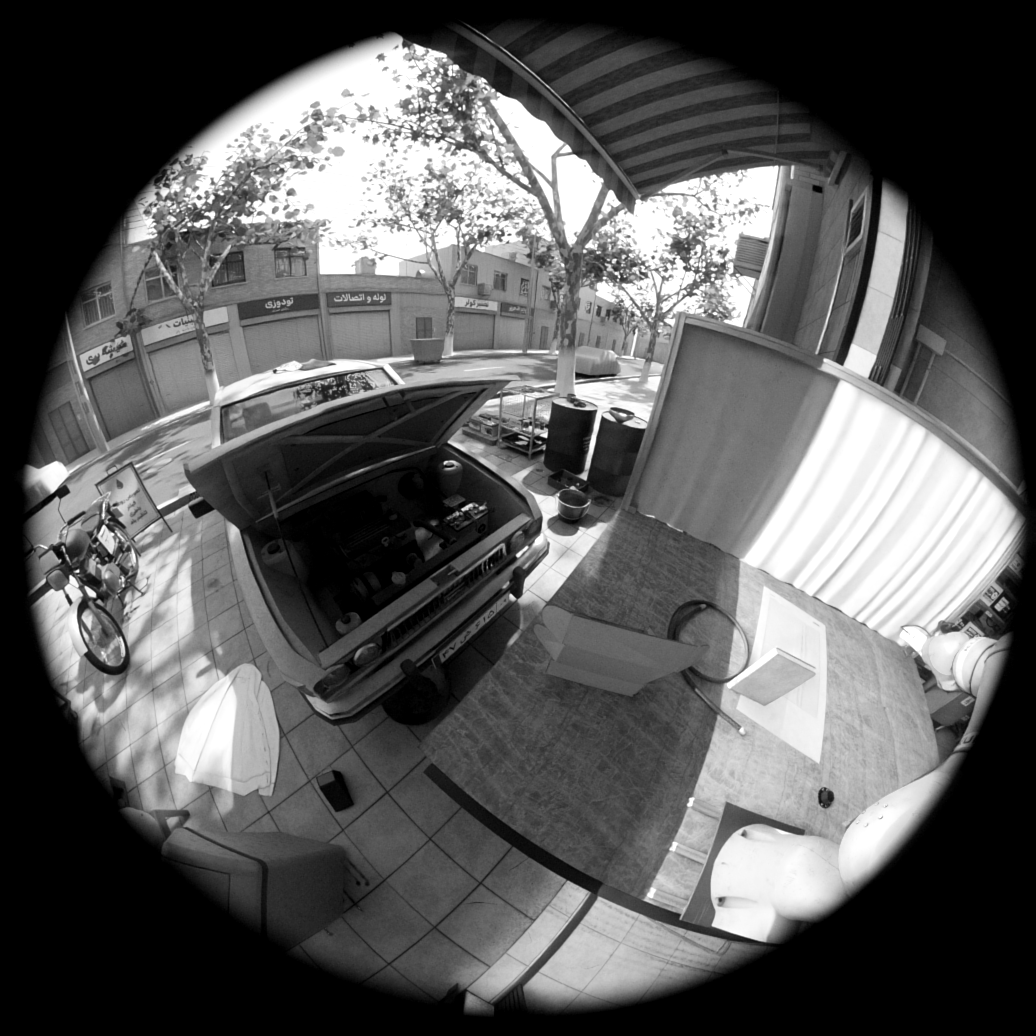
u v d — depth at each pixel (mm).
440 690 1339
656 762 487
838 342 737
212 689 968
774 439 827
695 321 773
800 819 290
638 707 603
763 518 969
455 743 510
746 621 825
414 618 1053
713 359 837
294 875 321
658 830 360
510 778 461
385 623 947
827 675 610
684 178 1193
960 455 313
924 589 522
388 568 1441
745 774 428
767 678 536
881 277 424
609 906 530
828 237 863
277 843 434
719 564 1068
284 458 777
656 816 386
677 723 562
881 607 698
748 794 386
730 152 725
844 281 709
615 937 399
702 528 1168
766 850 213
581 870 305
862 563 722
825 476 743
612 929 434
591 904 544
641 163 1098
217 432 1020
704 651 437
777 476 871
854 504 693
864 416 563
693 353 868
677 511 1211
